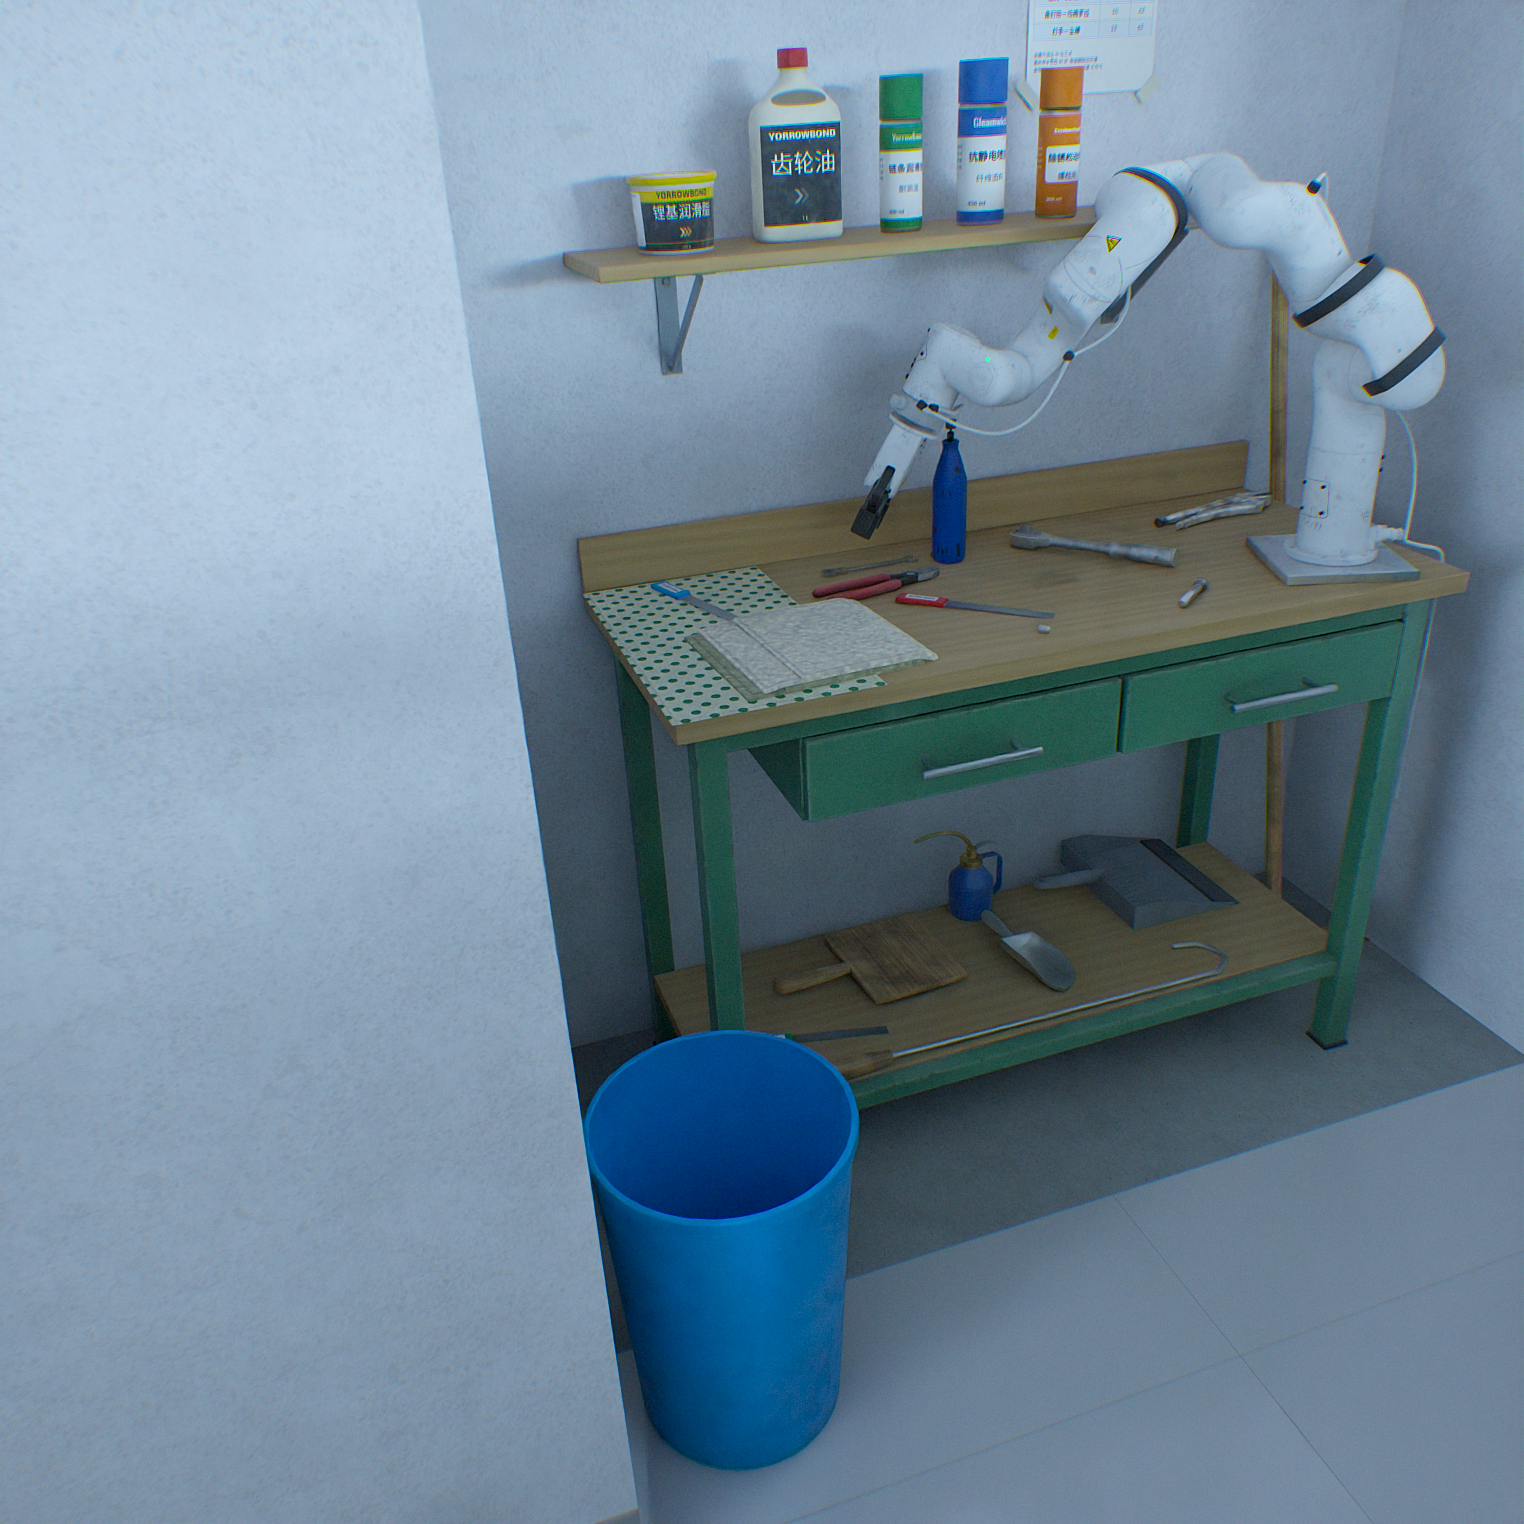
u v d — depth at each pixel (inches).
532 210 68.20
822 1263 58.09
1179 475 86.41
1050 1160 79.87
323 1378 47.71
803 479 79.45
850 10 69.16
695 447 76.40
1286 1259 72.39
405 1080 43.44
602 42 65.98
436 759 39.01
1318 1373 66.02
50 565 33.35
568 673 79.76
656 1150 65.75
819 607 70.48
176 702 35.82
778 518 78.37
